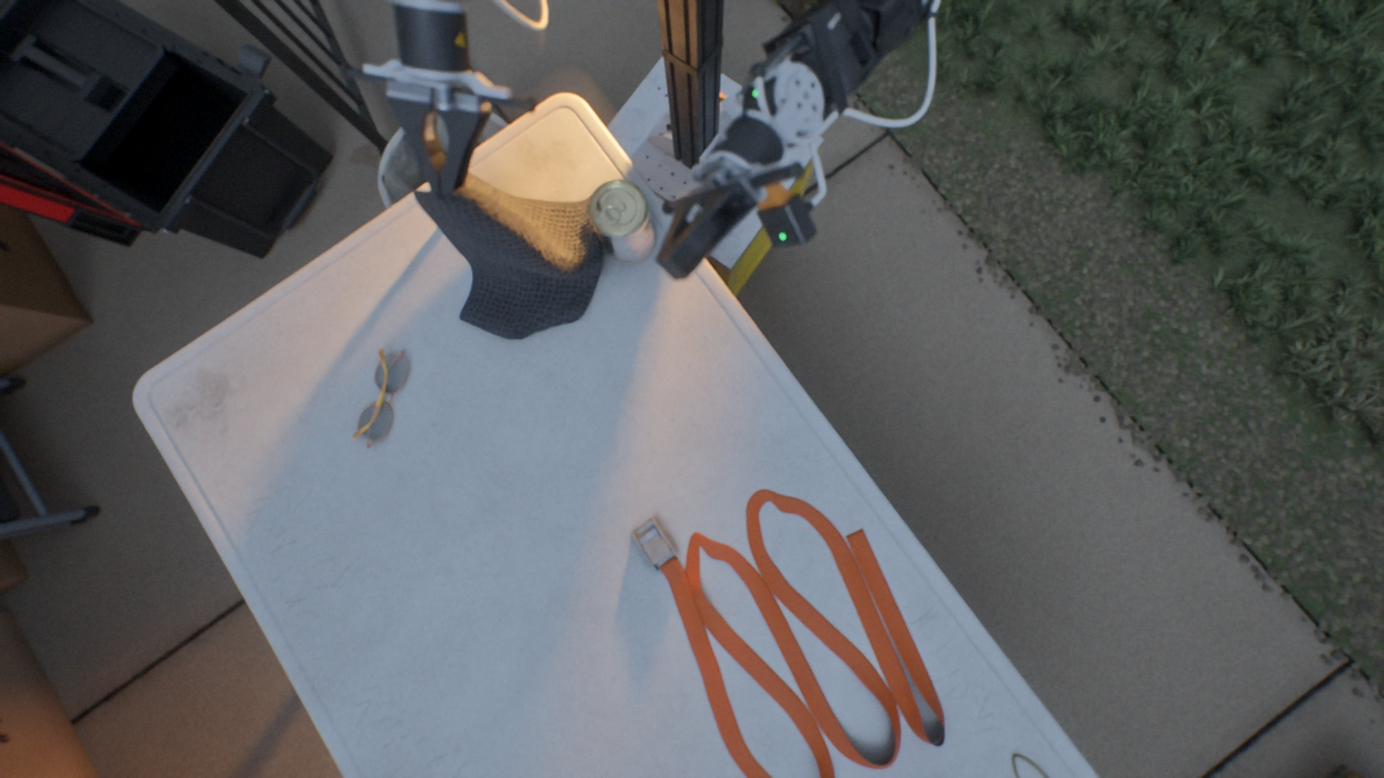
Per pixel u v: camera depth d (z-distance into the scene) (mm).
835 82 529
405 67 481
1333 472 1438
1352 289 1488
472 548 756
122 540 1507
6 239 1538
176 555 1497
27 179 1159
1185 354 1490
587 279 789
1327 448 1446
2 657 1419
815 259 1563
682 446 767
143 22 1369
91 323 1594
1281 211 1538
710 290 799
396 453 777
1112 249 1537
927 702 697
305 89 1685
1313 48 1578
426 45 468
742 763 707
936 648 720
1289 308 1485
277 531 767
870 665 719
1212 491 1438
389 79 509
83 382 1573
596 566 748
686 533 750
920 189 1583
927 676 713
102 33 1414
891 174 1587
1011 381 1498
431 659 737
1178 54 1590
